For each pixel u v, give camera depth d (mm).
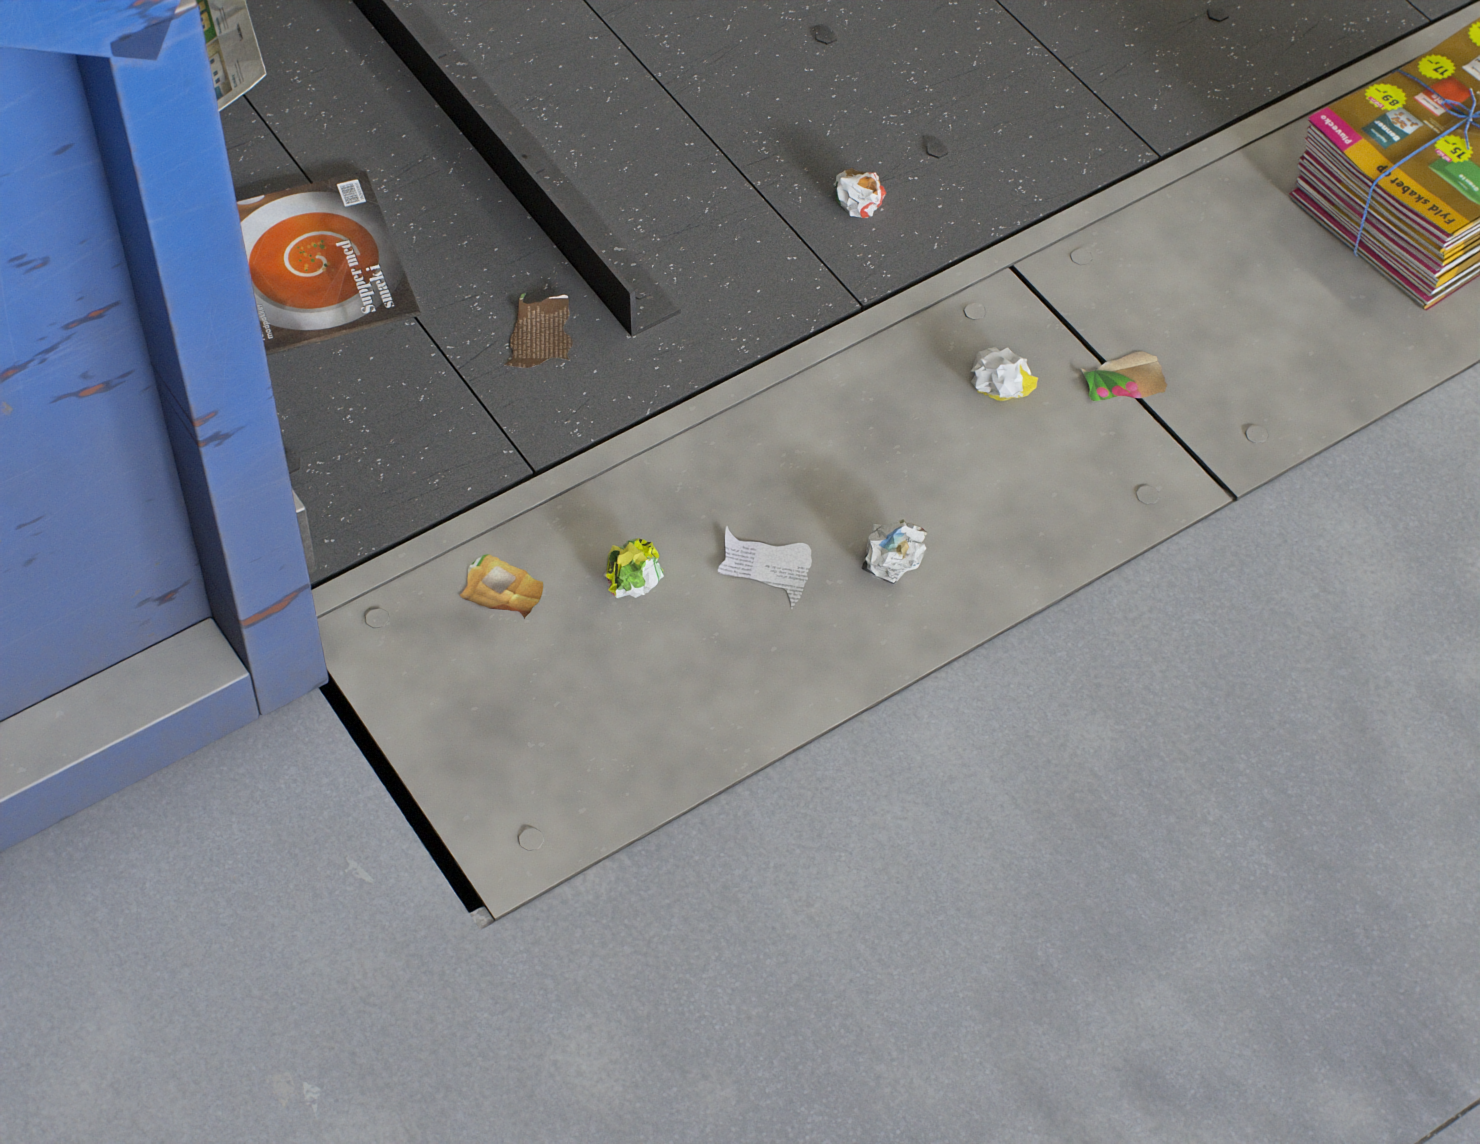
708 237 2813
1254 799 2411
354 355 2709
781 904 2341
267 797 2403
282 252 2786
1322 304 2771
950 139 2906
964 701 2473
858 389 2695
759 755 2428
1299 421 2674
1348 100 2789
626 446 2640
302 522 2446
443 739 2435
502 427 2653
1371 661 2504
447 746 2431
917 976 2299
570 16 3021
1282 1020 2277
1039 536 2583
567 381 2690
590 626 2514
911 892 2349
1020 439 2657
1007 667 2497
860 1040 2262
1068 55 2989
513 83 2953
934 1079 2241
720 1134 2209
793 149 2894
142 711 2374
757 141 2901
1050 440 2657
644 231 2818
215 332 2080
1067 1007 2282
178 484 2294
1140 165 2884
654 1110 2221
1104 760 2435
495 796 2399
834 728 2452
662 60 2978
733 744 2435
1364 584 2559
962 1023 2272
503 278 2775
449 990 2287
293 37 2996
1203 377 2709
